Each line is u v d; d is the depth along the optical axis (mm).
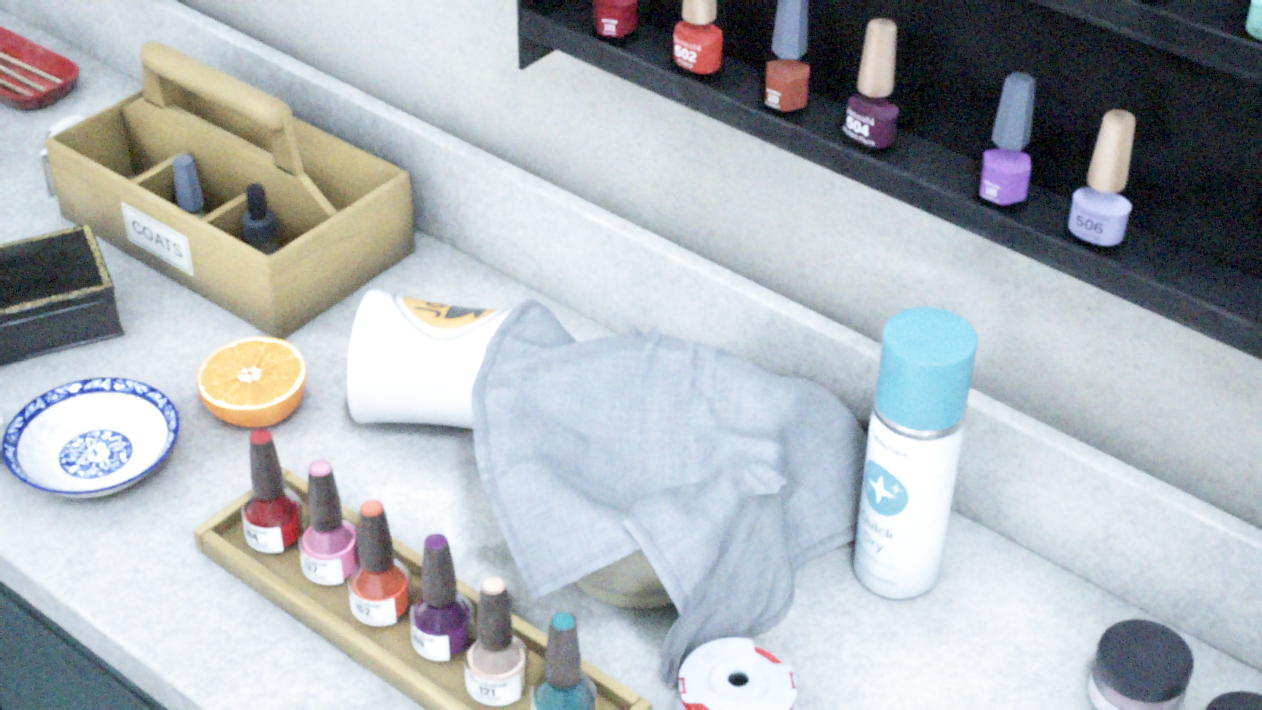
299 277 1281
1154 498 1059
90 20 1556
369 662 1060
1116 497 1077
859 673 1070
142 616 1097
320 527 1084
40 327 1266
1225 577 1054
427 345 1172
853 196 1133
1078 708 1052
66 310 1266
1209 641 1087
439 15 1302
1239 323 918
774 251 1202
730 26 1120
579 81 1242
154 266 1351
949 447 1039
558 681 994
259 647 1080
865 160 1024
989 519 1155
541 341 1159
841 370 1174
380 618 1074
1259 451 1031
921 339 1013
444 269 1361
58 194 1389
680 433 1102
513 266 1344
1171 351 1036
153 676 1073
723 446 1067
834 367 1177
